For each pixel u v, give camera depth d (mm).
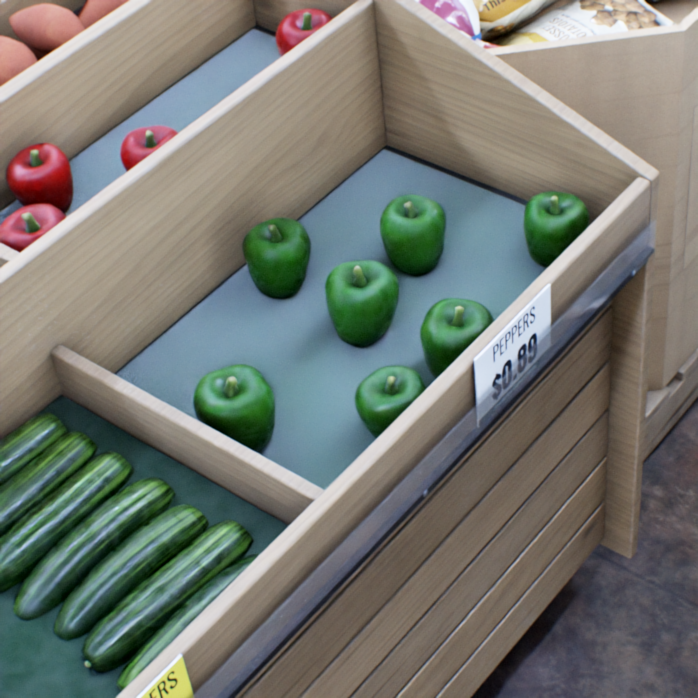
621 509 2227
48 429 1670
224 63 2031
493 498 1910
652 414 2476
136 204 1711
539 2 2381
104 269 1710
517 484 1953
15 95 1790
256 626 1466
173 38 1969
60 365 1693
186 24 1978
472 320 1685
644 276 1907
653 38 2036
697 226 2341
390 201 1855
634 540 2266
